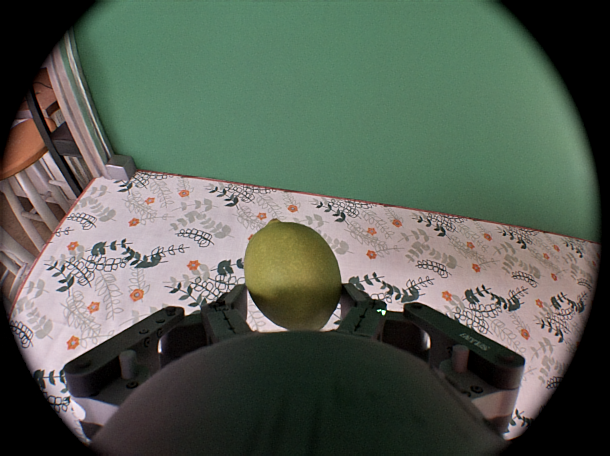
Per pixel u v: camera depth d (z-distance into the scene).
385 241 0.489
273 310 0.140
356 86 0.372
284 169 0.501
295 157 0.478
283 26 0.318
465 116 0.389
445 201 0.533
